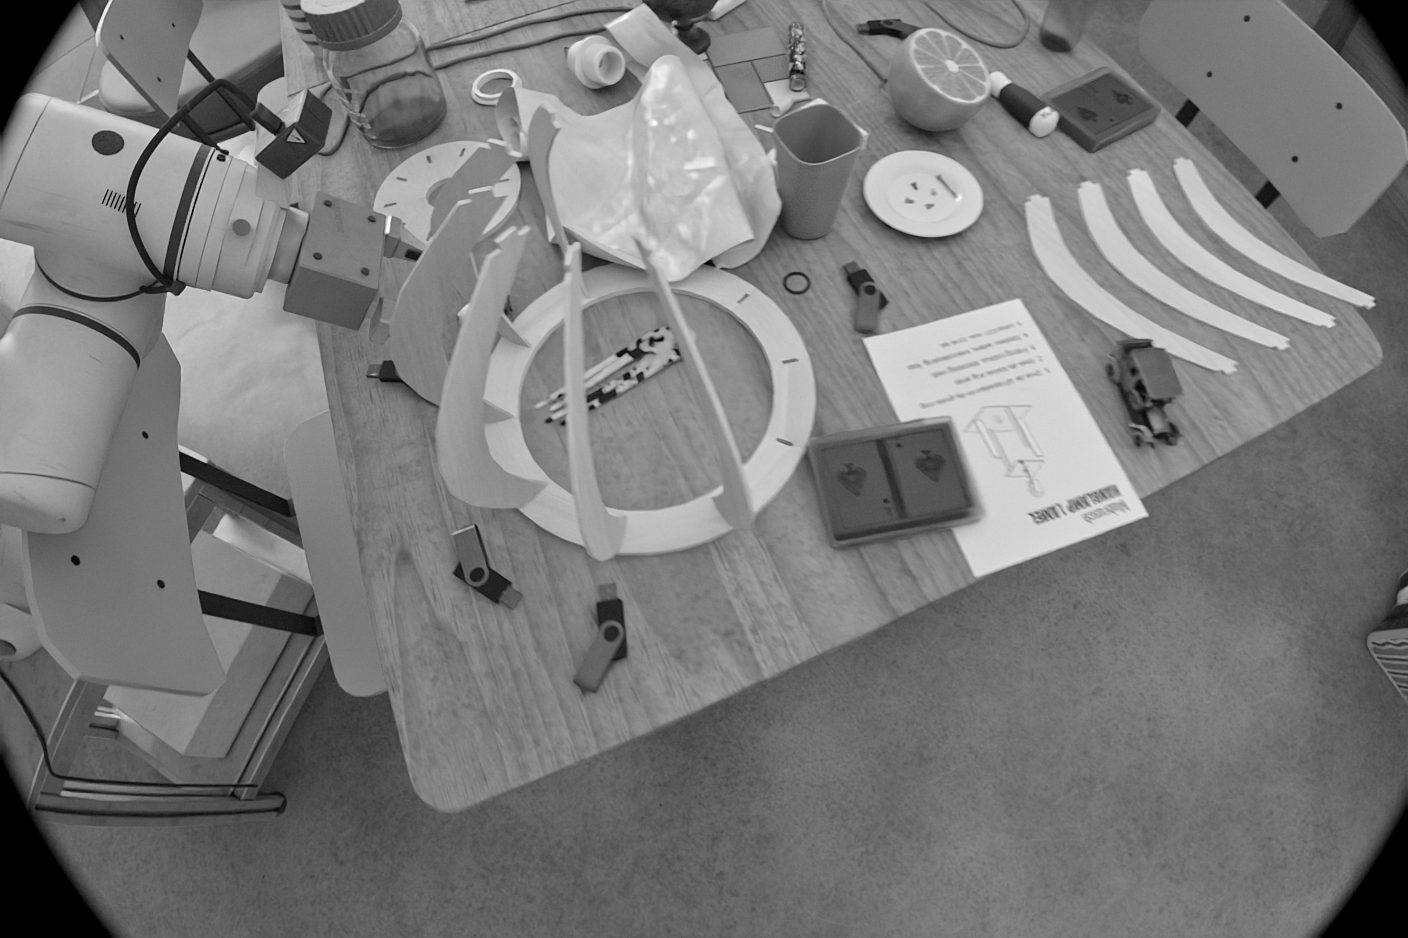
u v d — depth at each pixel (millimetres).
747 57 720
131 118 1229
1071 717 1112
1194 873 991
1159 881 991
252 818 993
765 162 618
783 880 1024
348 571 791
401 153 675
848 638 458
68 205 351
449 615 471
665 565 483
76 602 454
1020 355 549
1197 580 1202
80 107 358
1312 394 527
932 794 1071
